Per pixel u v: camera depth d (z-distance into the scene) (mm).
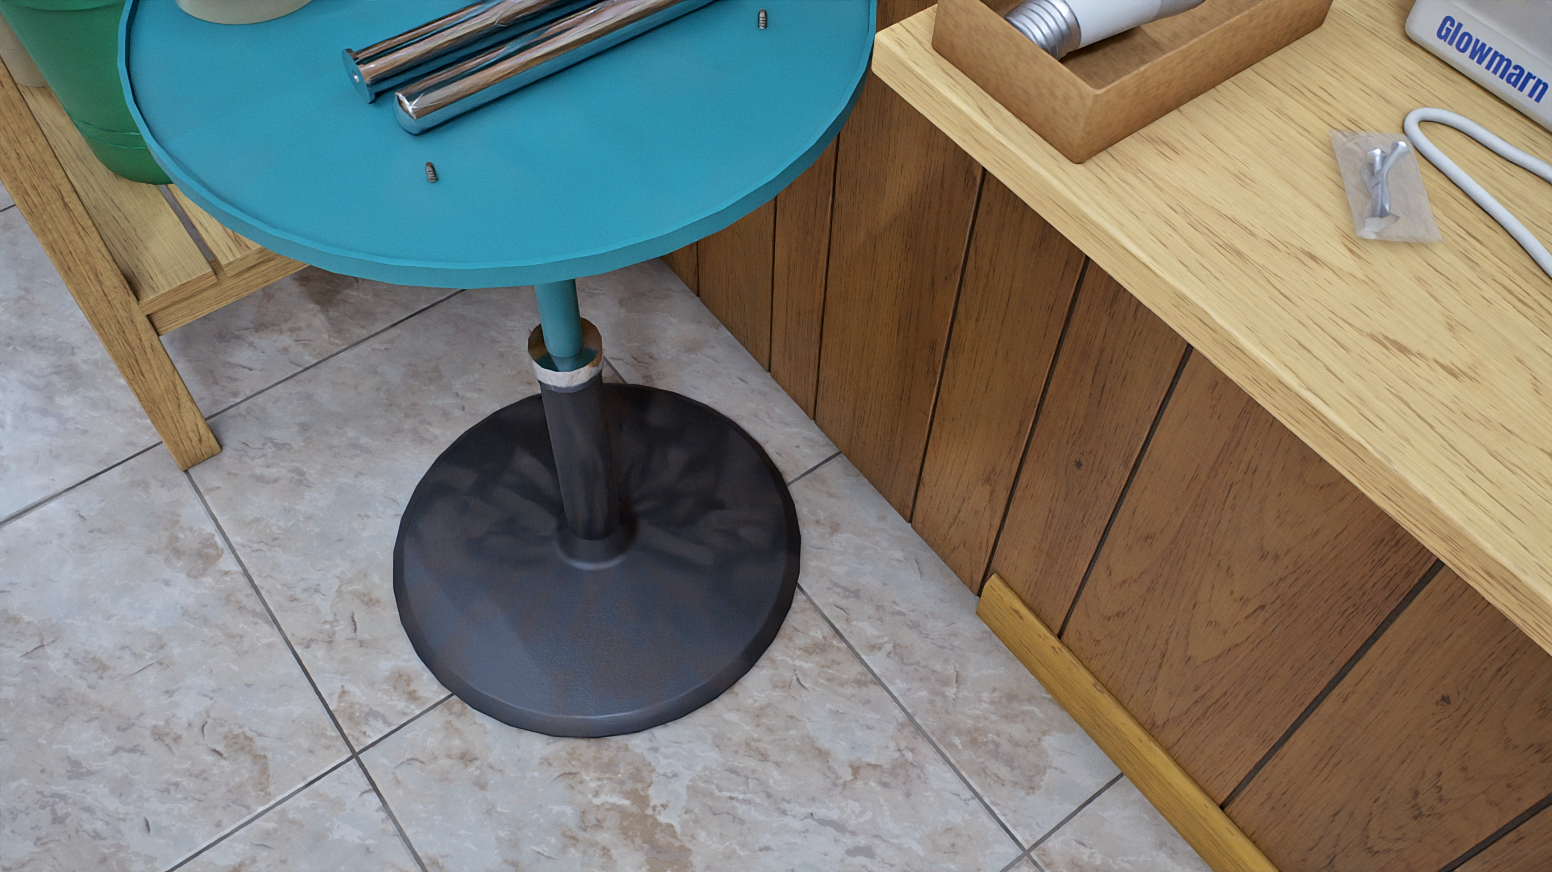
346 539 1331
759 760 1212
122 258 1219
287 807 1174
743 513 1334
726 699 1245
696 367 1468
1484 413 434
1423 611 806
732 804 1187
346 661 1255
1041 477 1097
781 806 1188
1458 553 416
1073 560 1122
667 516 1321
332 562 1316
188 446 1349
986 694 1255
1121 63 527
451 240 680
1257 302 459
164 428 1312
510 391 1442
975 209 988
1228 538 930
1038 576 1186
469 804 1180
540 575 1279
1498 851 858
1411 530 428
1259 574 921
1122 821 1189
